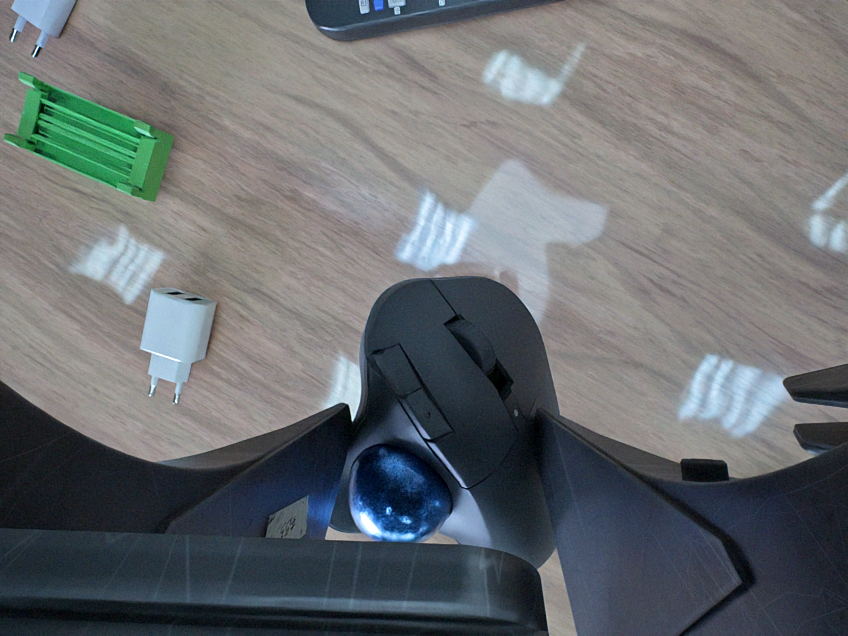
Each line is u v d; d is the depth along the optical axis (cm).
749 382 28.1
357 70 28.5
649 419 29.1
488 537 13.1
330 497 12.4
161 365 30.4
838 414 27.7
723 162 26.7
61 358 33.5
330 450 12.1
